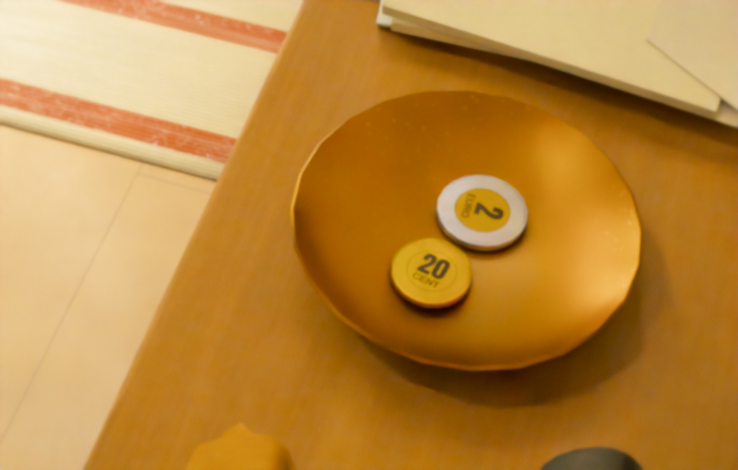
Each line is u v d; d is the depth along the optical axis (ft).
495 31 1.523
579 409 1.307
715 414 1.311
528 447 1.281
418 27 1.540
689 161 1.491
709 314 1.377
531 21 1.535
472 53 1.564
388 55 1.555
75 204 4.846
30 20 5.324
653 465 1.276
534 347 1.298
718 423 1.306
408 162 1.444
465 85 1.536
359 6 1.597
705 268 1.410
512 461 1.271
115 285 4.661
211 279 1.369
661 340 1.357
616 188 1.399
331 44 1.560
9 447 4.288
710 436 1.297
